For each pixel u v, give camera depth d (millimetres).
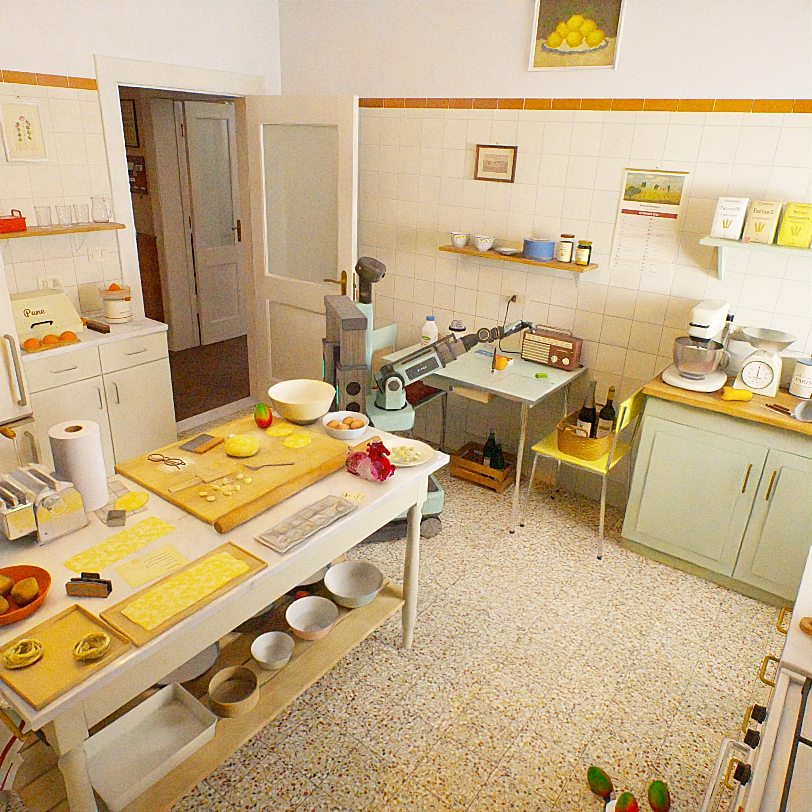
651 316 3138
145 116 5004
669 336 3114
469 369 3284
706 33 2673
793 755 1107
